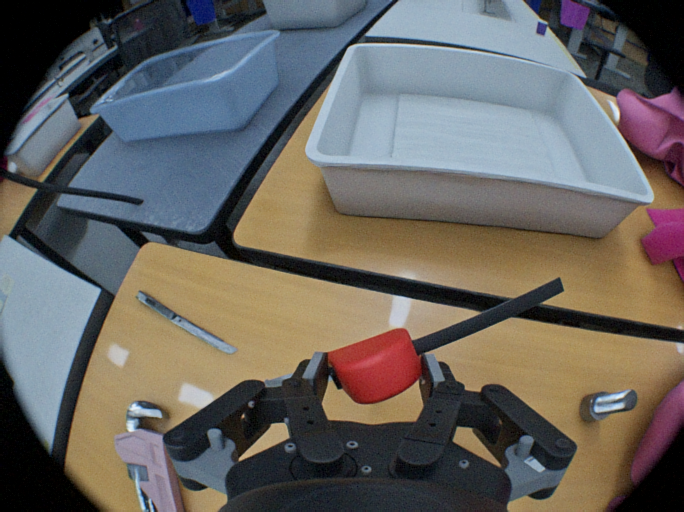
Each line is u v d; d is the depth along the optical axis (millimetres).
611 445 201
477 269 314
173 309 314
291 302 310
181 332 300
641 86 2049
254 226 360
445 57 398
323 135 292
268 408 125
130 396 263
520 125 414
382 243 337
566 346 263
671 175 357
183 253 350
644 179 241
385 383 146
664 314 260
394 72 437
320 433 86
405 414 250
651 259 287
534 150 385
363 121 440
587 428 217
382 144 410
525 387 250
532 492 72
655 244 273
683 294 267
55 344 274
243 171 413
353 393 151
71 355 266
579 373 248
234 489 66
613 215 269
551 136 412
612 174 297
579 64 2131
